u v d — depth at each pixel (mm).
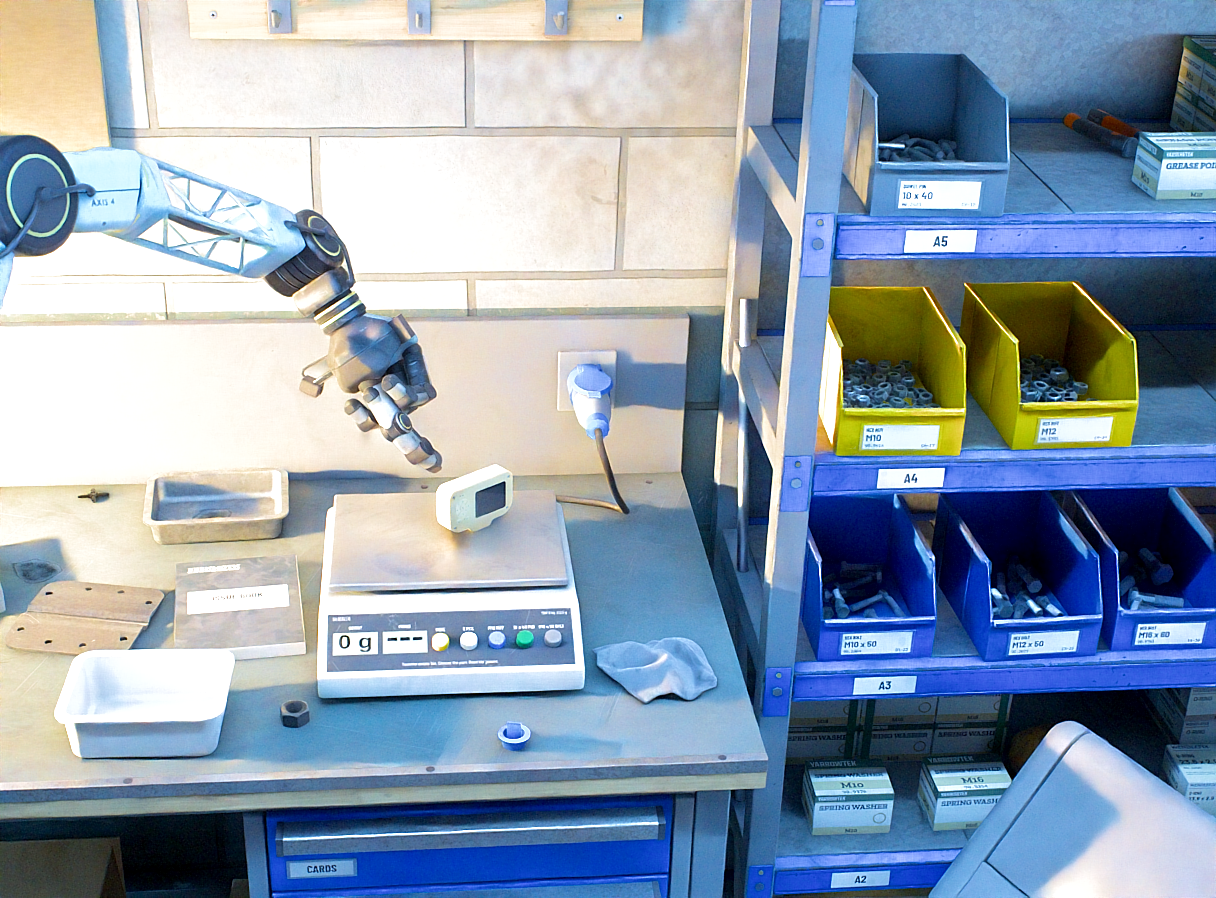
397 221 2306
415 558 2084
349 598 2035
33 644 2049
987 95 1995
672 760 1900
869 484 2083
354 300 2077
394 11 2160
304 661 2050
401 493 2228
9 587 2175
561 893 1996
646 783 1906
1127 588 2371
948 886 2072
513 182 2298
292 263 2045
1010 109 2311
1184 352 2392
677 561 2282
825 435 2128
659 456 2491
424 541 2121
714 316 2419
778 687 2203
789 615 2155
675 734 1944
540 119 2262
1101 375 2198
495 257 2344
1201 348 2407
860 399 2133
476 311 2378
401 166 2272
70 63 2150
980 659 2245
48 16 2121
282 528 2327
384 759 1888
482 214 2314
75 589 2159
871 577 2371
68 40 2137
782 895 2602
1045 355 2316
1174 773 2501
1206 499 2634
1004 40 2266
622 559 2282
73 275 2294
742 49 2235
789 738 2536
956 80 2114
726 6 2218
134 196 1775
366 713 1962
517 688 1986
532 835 1930
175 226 2278
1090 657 2257
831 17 1809
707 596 2207
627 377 2427
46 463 2395
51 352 2320
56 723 1927
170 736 1861
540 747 1915
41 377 2335
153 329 2320
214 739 1876
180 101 2202
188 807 1857
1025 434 2099
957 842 2415
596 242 2349
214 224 1880
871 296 2236
